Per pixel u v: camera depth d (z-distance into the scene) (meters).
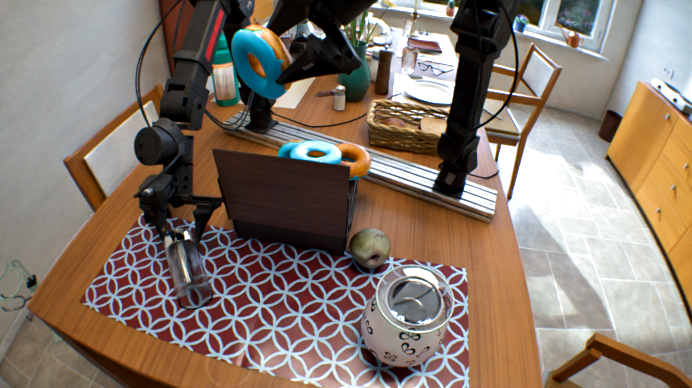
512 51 2.885
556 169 2.242
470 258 0.639
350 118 1.040
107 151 0.787
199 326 0.499
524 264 1.563
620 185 2.150
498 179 0.842
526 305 0.552
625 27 2.357
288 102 1.107
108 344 0.446
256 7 2.358
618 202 1.984
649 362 0.490
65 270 0.542
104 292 0.520
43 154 1.206
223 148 0.888
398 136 0.883
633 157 2.010
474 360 0.475
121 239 0.622
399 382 0.450
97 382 0.977
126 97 1.755
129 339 0.462
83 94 1.403
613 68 2.670
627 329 1.221
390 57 1.100
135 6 1.607
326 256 0.630
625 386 0.997
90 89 1.446
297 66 0.344
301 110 1.067
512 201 1.936
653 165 1.760
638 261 1.556
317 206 0.542
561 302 1.379
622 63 2.601
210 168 0.818
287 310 0.537
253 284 0.571
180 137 0.510
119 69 1.635
